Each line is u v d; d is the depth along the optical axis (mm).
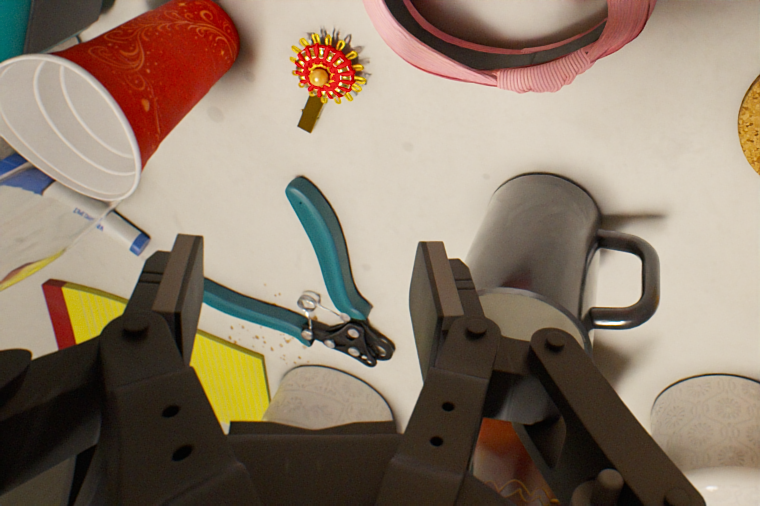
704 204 366
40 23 285
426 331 153
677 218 373
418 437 101
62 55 239
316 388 457
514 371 138
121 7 347
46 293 481
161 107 275
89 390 103
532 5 319
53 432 102
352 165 380
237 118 374
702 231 375
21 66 246
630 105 341
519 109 349
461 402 112
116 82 249
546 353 139
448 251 405
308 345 449
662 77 330
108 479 85
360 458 99
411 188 384
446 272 162
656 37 320
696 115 339
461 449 101
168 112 281
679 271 392
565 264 308
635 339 425
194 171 399
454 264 174
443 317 145
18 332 517
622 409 126
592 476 117
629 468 111
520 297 369
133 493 79
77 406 103
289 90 360
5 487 102
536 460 134
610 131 350
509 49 326
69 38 320
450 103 352
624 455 114
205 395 95
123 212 431
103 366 101
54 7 288
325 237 393
